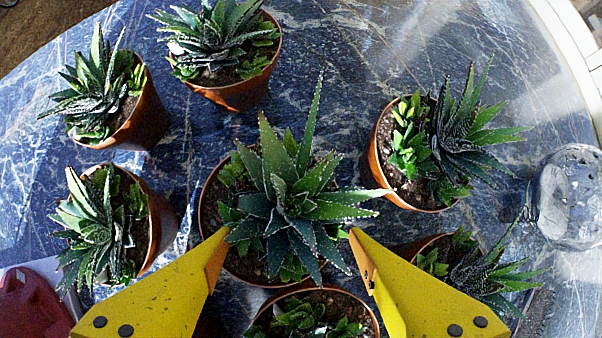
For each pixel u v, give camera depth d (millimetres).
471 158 129
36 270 167
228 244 112
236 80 161
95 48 108
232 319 198
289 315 121
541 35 335
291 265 120
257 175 118
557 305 215
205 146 228
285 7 268
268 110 239
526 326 202
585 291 222
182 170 222
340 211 100
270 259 116
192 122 231
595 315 211
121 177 143
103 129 141
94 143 138
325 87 248
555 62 321
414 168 152
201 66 162
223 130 232
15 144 206
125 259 132
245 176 142
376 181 167
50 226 194
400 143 157
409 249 159
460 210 233
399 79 258
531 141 264
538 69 303
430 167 144
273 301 132
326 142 236
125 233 128
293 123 238
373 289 81
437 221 229
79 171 211
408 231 225
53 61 236
